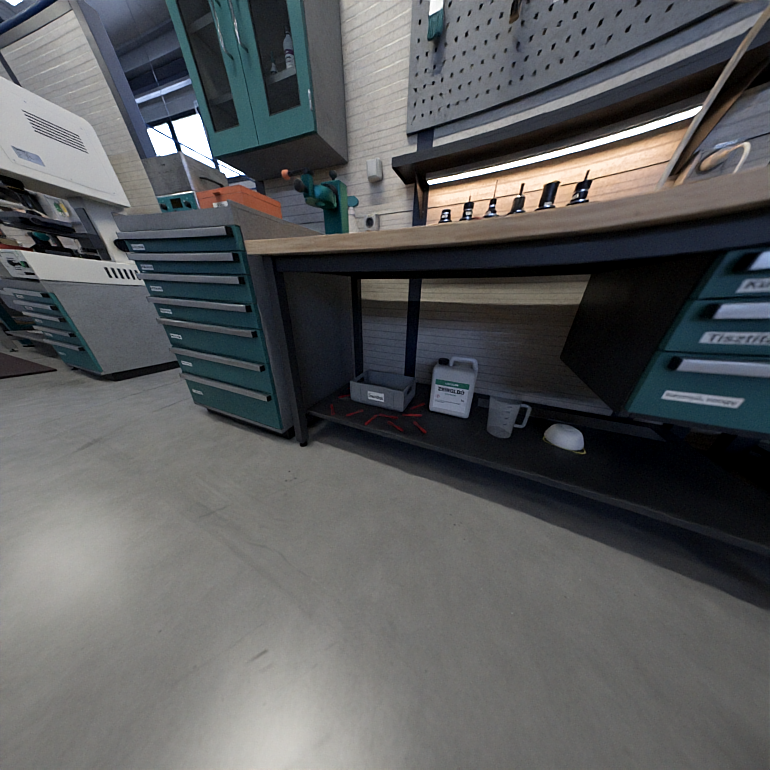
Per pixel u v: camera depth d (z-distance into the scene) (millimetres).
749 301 437
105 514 827
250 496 874
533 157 919
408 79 1054
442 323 1346
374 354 1624
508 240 505
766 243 407
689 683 525
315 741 438
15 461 1081
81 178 1687
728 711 506
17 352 2518
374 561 671
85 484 948
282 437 1211
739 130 807
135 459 1066
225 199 863
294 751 432
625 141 878
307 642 532
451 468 1014
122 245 1901
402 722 451
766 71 768
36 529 798
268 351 969
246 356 1013
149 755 444
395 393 1048
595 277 866
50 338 1903
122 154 1937
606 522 807
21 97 1534
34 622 602
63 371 2062
